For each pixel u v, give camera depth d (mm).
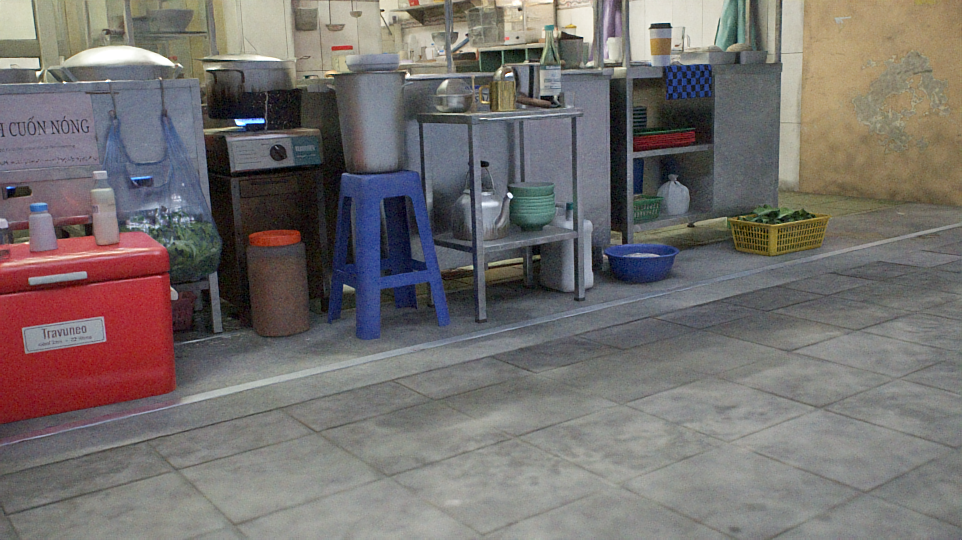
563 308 2972
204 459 1871
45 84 2503
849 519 1528
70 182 2571
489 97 2834
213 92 2862
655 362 2391
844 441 1841
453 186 3113
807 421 1952
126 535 1560
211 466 1834
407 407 2127
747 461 1765
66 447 1957
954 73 4704
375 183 2684
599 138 3406
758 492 1634
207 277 2797
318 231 2978
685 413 2026
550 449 1855
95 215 2249
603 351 2498
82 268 2127
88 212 2604
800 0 5350
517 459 1816
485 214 2886
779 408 2035
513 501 1635
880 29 4987
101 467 1848
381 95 2666
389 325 2842
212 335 2792
